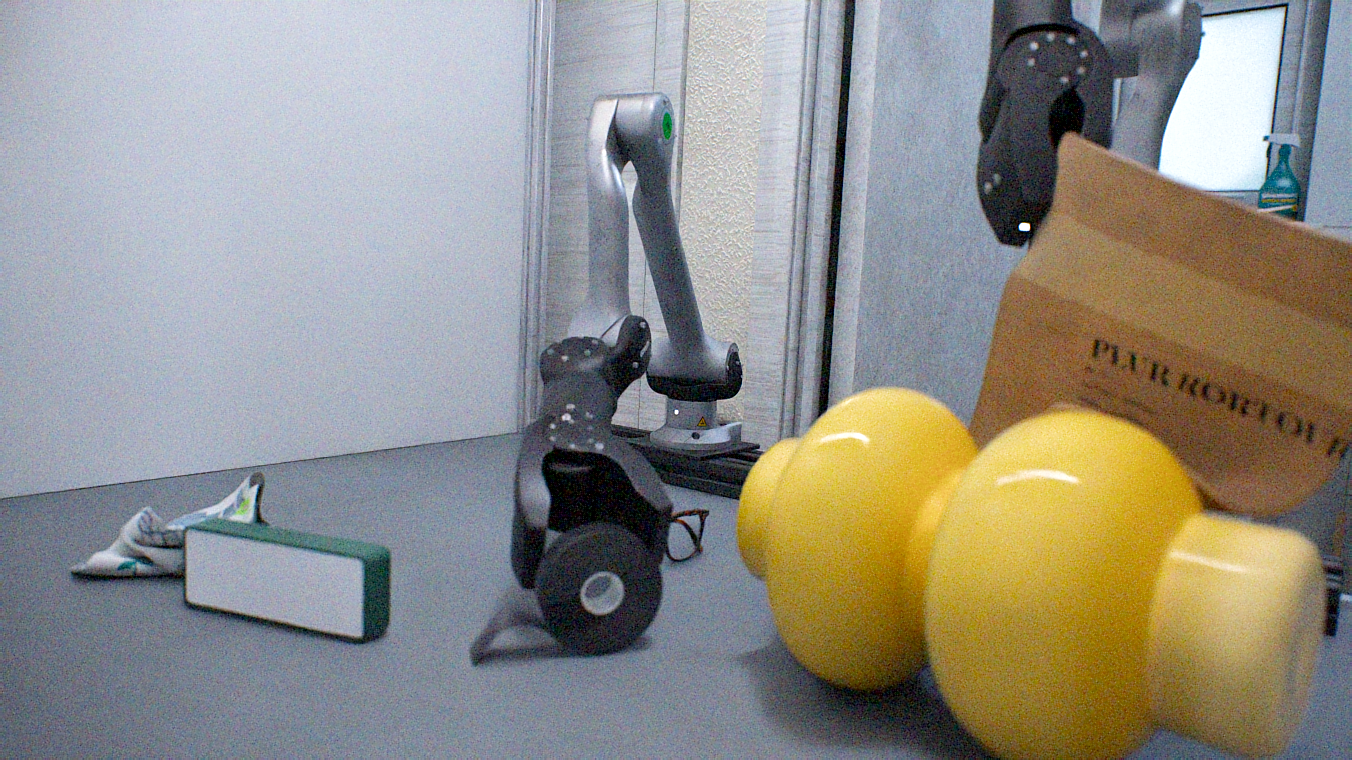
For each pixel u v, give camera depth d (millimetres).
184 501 905
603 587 708
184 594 624
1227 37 2774
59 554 723
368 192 1163
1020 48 573
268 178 1057
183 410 1009
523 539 597
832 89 1222
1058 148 543
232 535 605
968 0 1489
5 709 471
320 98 1098
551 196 1501
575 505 666
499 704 504
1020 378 597
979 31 1545
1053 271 544
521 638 599
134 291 956
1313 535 2569
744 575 756
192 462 1023
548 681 536
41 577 669
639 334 848
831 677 506
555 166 1491
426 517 889
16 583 654
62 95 885
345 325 1157
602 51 1412
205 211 1005
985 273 1708
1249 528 399
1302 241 413
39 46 866
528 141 1358
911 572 475
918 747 479
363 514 889
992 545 402
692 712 506
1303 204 2652
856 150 1263
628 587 580
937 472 496
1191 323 486
